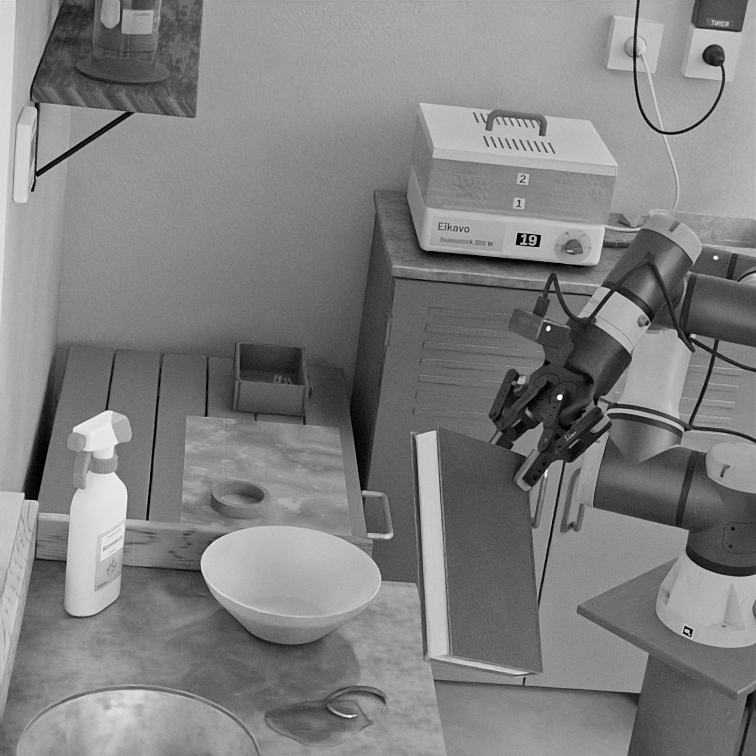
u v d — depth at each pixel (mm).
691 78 3289
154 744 1704
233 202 3319
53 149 2864
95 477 1985
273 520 2795
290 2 3181
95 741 1689
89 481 1986
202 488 2861
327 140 3285
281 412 3136
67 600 2024
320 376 3316
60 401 3084
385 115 3275
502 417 1847
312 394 3240
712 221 3171
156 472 2893
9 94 2096
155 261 3353
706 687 2095
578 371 1804
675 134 3164
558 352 1794
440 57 3240
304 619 1960
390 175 3321
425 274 2965
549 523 3176
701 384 3087
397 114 3276
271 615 1957
